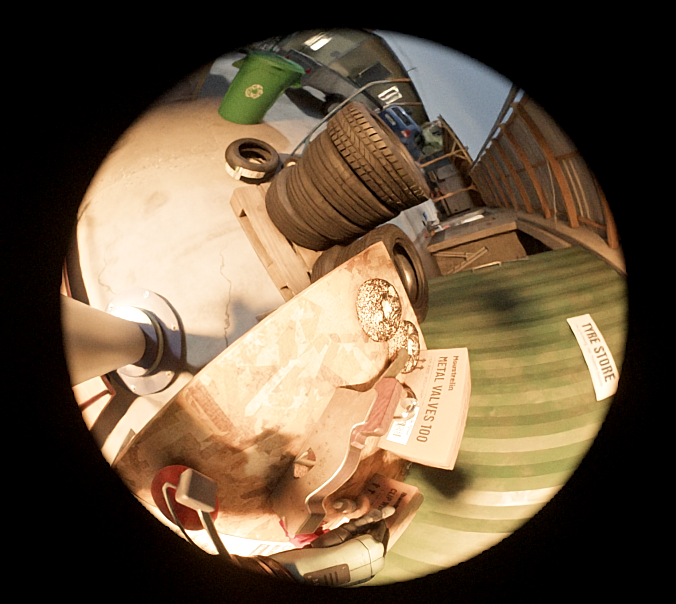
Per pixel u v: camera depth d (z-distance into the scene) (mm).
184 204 588
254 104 621
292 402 178
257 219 797
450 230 4312
